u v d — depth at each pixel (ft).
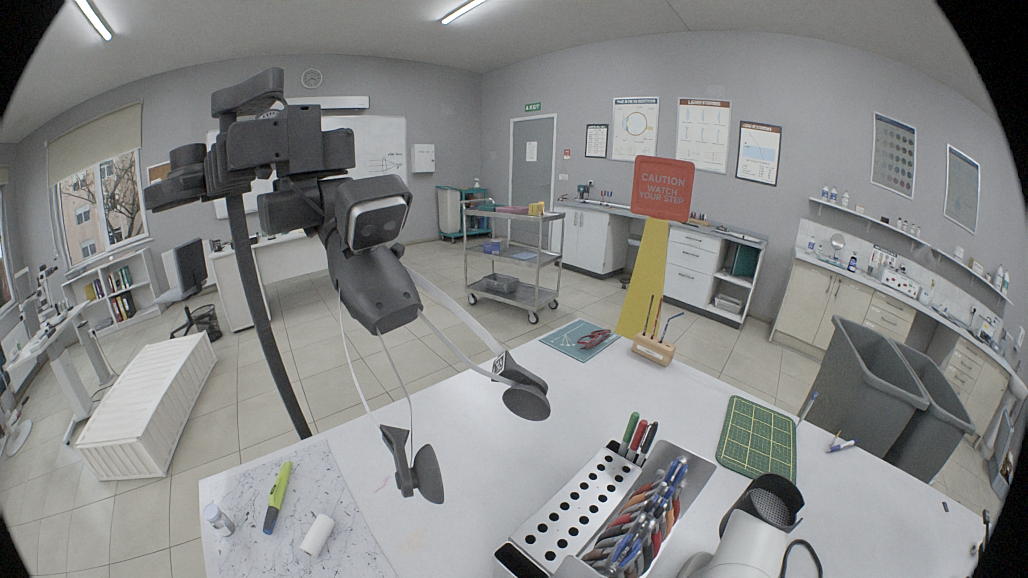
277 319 8.309
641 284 4.135
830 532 0.813
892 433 1.219
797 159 6.474
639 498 0.920
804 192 6.658
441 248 16.091
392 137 13.904
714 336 7.919
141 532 1.897
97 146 4.259
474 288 9.400
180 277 6.041
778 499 0.822
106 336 6.316
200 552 2.171
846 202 5.352
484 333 0.858
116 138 4.899
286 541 0.972
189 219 8.842
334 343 7.225
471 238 18.462
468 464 1.508
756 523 0.691
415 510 1.241
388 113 13.270
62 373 2.294
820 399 2.263
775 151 6.952
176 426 3.750
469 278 11.746
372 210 0.629
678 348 7.340
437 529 1.163
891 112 3.112
